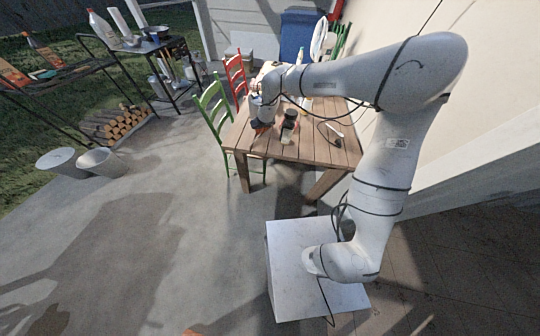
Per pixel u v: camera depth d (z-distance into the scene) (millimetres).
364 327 855
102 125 1413
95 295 906
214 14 2855
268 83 370
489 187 344
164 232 1140
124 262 1013
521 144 256
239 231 1161
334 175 826
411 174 223
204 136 1843
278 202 1323
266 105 454
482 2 366
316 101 1019
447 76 149
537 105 256
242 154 827
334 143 756
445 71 149
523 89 275
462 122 363
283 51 2153
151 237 1115
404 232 1194
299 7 2266
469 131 346
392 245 1131
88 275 964
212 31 3086
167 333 818
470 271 1042
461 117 367
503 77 304
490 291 976
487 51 337
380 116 256
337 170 780
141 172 1479
